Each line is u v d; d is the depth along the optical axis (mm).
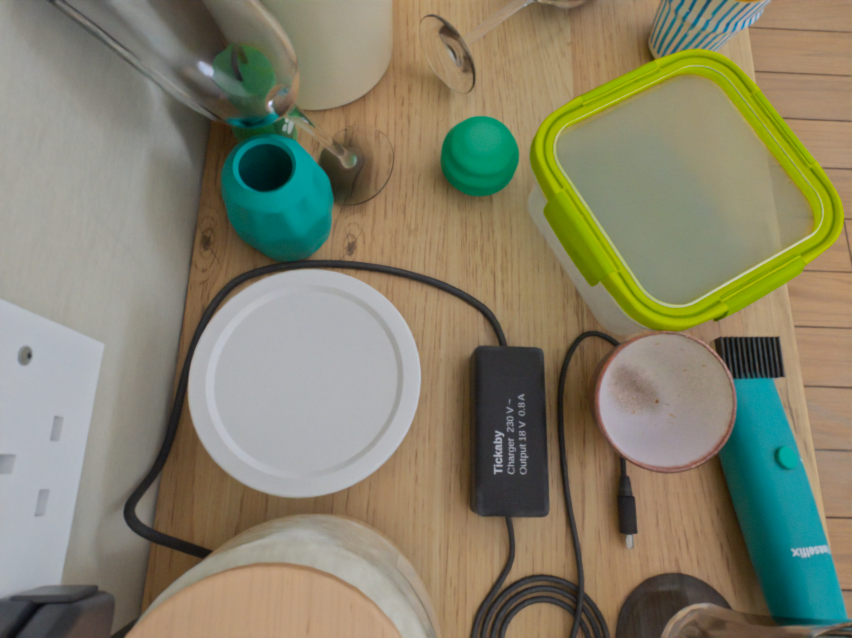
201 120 404
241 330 304
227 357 300
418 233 404
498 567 348
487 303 393
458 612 340
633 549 356
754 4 372
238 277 381
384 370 304
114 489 297
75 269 255
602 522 359
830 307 1337
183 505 347
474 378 352
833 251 1376
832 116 1480
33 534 177
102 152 275
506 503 330
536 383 350
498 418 342
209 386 294
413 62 442
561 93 443
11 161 213
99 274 275
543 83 444
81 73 256
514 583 344
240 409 293
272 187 387
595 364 387
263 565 196
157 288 340
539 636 340
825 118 1477
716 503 367
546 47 453
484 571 347
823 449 1246
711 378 336
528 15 461
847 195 1420
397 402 298
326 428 294
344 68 388
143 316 323
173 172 358
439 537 351
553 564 351
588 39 458
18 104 216
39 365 177
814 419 1262
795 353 398
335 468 287
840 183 1428
